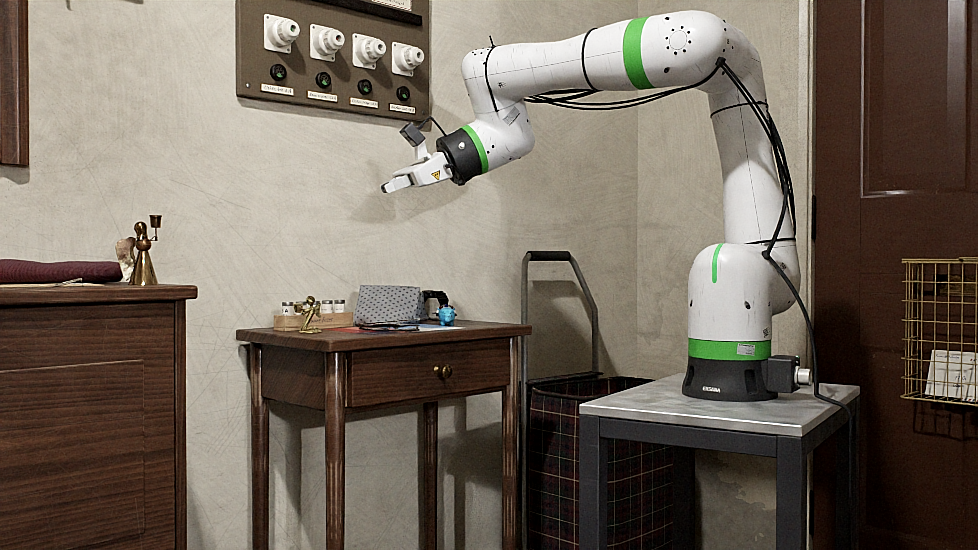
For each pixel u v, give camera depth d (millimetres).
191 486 1735
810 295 2366
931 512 2171
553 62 1628
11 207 1501
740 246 1450
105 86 1609
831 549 2346
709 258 1438
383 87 2027
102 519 1306
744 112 1608
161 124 1683
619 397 1453
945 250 2139
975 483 2097
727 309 1421
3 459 1211
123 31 1631
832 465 2342
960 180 2124
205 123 1746
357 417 2014
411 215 2119
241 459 1810
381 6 2001
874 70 2264
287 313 1746
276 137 1858
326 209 1948
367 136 2024
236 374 1800
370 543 2045
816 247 2367
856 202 2290
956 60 2125
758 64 1629
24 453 1230
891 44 2227
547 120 2459
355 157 2002
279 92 1834
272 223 1854
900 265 2214
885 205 2238
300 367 1658
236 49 1780
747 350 1420
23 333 1231
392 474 2088
